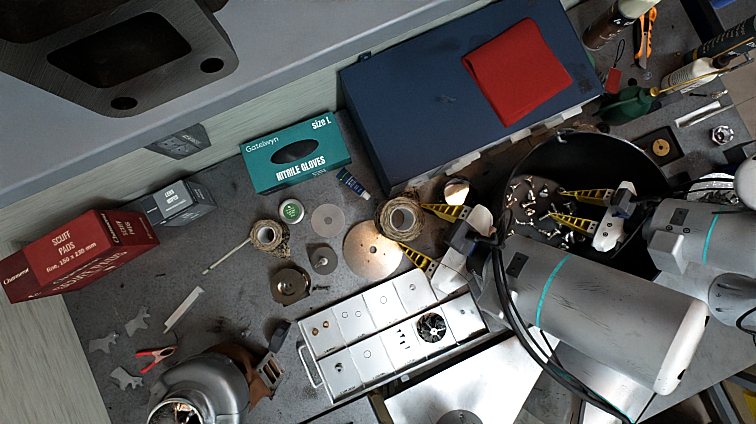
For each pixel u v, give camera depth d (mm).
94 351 819
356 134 851
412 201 541
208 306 827
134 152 645
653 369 286
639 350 292
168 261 833
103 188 733
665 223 528
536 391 392
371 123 651
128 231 749
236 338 822
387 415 1487
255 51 167
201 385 608
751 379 1321
